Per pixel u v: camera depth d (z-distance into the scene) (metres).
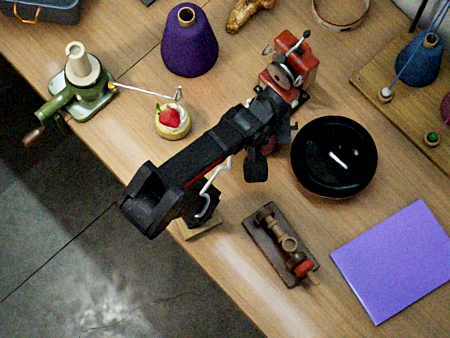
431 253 1.896
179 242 1.914
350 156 1.937
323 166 1.941
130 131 1.978
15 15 2.034
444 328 1.865
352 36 2.039
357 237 1.905
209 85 2.007
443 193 1.941
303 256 1.812
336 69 2.018
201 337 2.709
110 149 1.967
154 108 1.993
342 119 1.913
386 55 2.007
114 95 1.994
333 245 1.911
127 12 2.054
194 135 1.976
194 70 1.979
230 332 2.713
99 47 2.031
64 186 2.834
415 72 1.930
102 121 1.985
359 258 1.893
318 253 1.906
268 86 1.724
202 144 1.588
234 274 1.894
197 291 2.746
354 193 1.859
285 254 1.885
